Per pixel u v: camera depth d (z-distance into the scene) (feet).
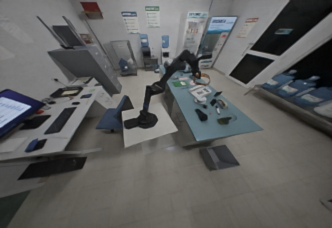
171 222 2.687
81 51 4.609
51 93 4.228
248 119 2.499
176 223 2.673
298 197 3.039
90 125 5.408
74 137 4.827
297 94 5.482
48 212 2.868
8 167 2.688
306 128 5.044
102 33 8.526
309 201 2.967
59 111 3.510
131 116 2.617
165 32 9.253
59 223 2.703
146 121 2.190
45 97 3.961
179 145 4.424
